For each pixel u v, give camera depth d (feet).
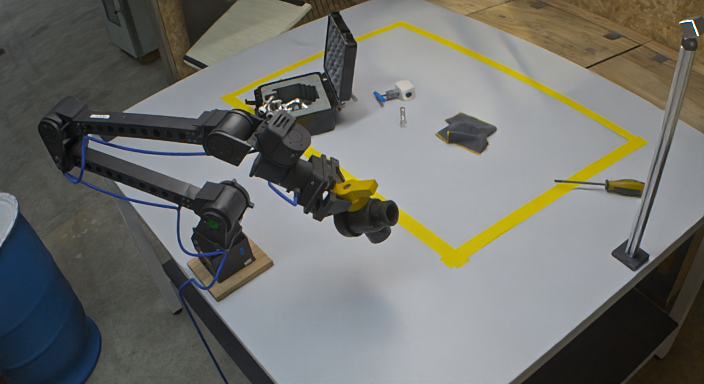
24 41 14.738
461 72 5.183
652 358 6.954
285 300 3.730
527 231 3.987
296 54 5.553
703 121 5.497
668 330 6.216
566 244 3.917
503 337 3.526
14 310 5.527
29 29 15.452
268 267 3.865
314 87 4.764
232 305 3.728
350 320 3.626
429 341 3.526
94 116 2.929
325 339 3.558
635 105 4.891
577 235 3.962
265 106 4.490
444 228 4.018
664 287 6.957
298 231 4.057
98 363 7.185
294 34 5.852
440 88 5.021
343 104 4.859
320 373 3.434
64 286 6.379
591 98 4.932
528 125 4.674
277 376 3.433
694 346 7.031
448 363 3.442
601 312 3.851
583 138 4.577
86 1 15.996
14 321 5.601
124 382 7.011
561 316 3.597
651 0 6.190
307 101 4.910
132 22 10.639
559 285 3.727
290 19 6.817
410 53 5.431
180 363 7.129
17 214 5.262
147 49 11.446
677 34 6.277
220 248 3.514
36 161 10.027
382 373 3.421
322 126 4.616
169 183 3.327
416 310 3.650
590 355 6.071
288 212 4.169
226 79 5.365
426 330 3.569
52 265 6.080
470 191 4.218
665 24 6.305
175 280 6.831
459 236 3.973
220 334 6.364
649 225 4.018
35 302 5.766
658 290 7.075
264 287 3.796
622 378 5.914
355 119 4.781
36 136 10.624
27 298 5.632
